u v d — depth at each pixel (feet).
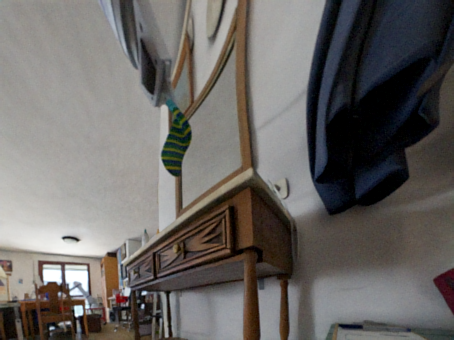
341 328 1.110
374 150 0.819
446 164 0.828
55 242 11.127
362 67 0.738
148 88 1.175
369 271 1.204
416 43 0.624
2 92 3.185
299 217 1.563
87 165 4.950
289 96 1.379
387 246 1.084
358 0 0.723
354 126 0.900
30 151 4.121
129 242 12.872
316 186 1.244
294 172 1.513
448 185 0.827
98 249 14.331
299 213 1.556
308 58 1.243
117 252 15.541
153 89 1.189
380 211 1.075
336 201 1.158
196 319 3.023
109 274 15.016
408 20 0.644
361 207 1.167
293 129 1.418
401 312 1.068
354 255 1.270
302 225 1.555
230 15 1.786
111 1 0.979
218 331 2.627
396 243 1.037
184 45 2.365
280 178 1.631
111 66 2.772
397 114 0.739
